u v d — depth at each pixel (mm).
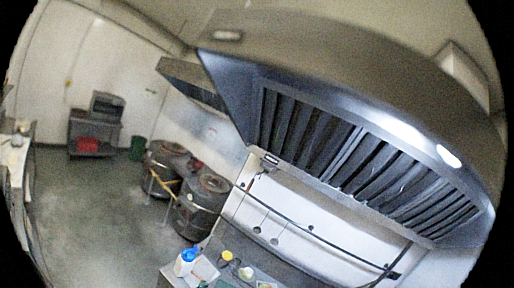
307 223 1050
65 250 577
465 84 298
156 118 3410
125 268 957
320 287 891
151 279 1027
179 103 3124
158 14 1865
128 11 1680
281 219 1133
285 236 1105
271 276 1067
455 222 330
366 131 540
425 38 485
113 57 1927
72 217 951
